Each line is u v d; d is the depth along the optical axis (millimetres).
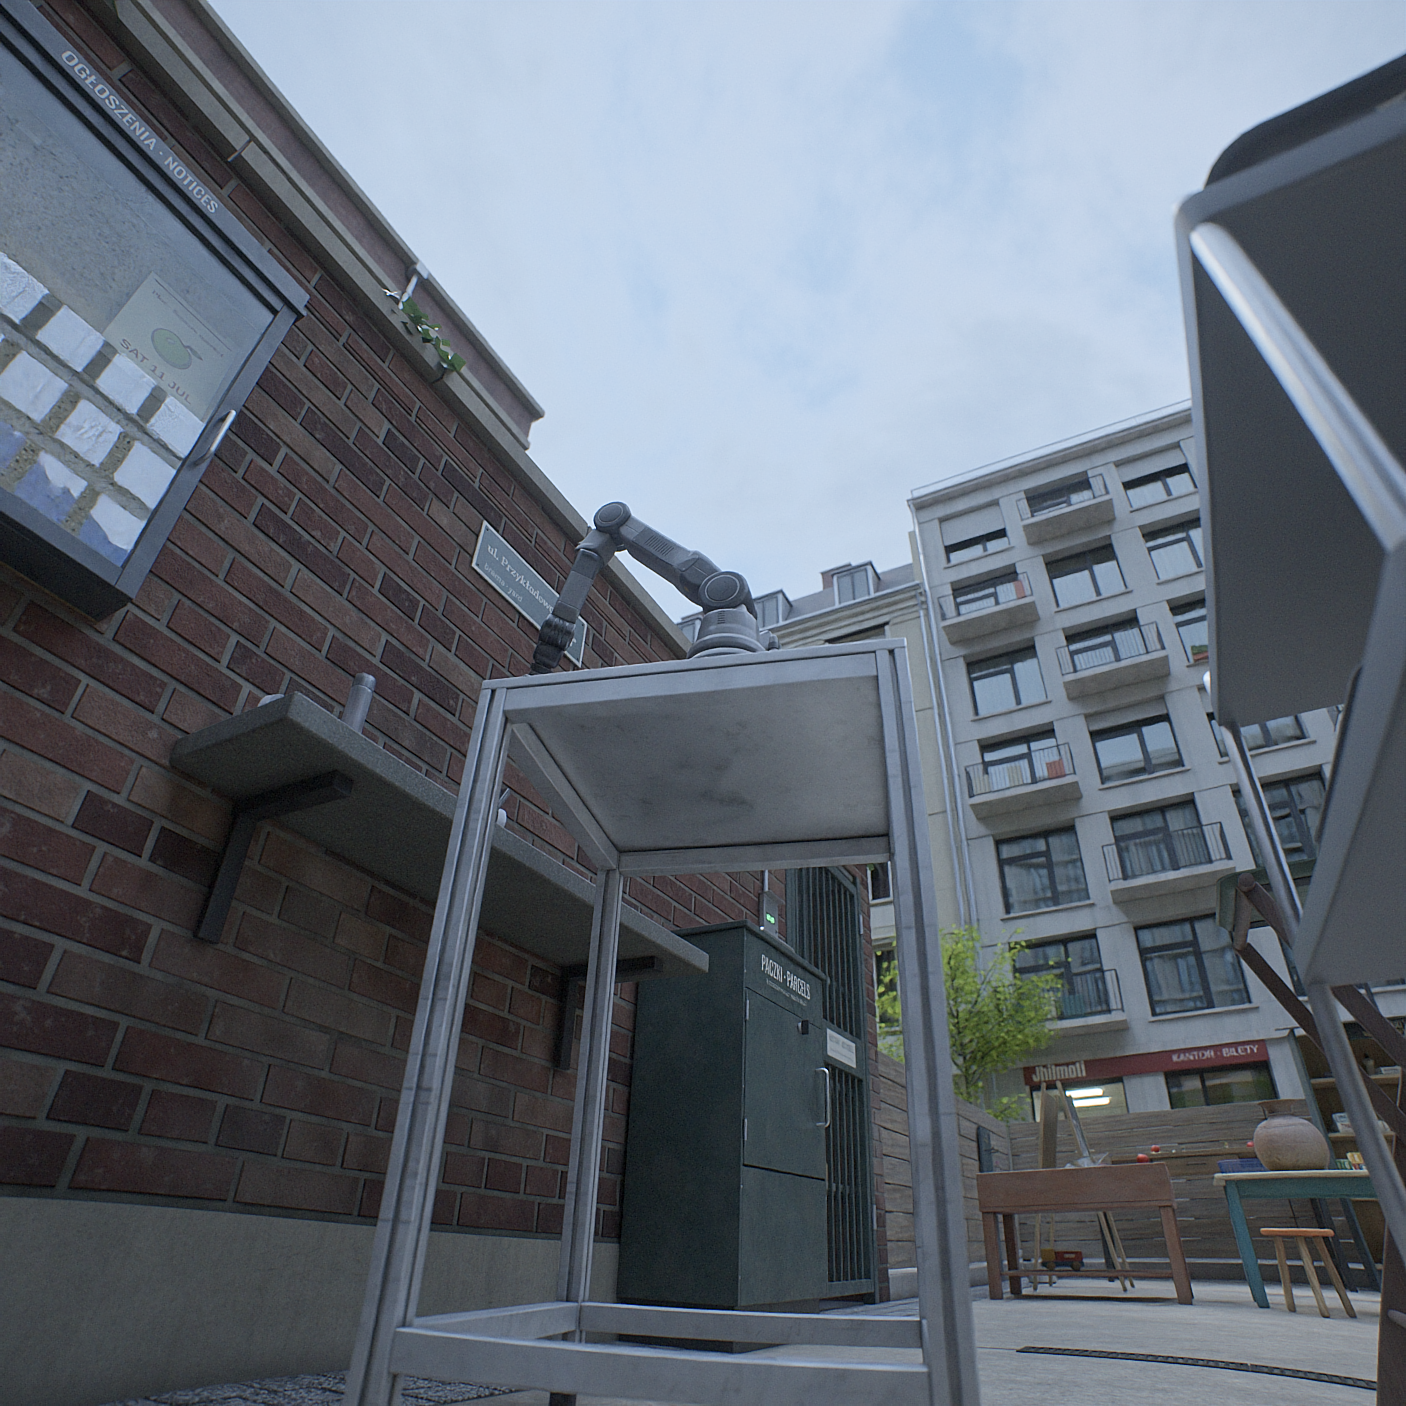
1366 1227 5046
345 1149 1419
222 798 1397
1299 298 584
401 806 1395
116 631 1292
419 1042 910
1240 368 637
